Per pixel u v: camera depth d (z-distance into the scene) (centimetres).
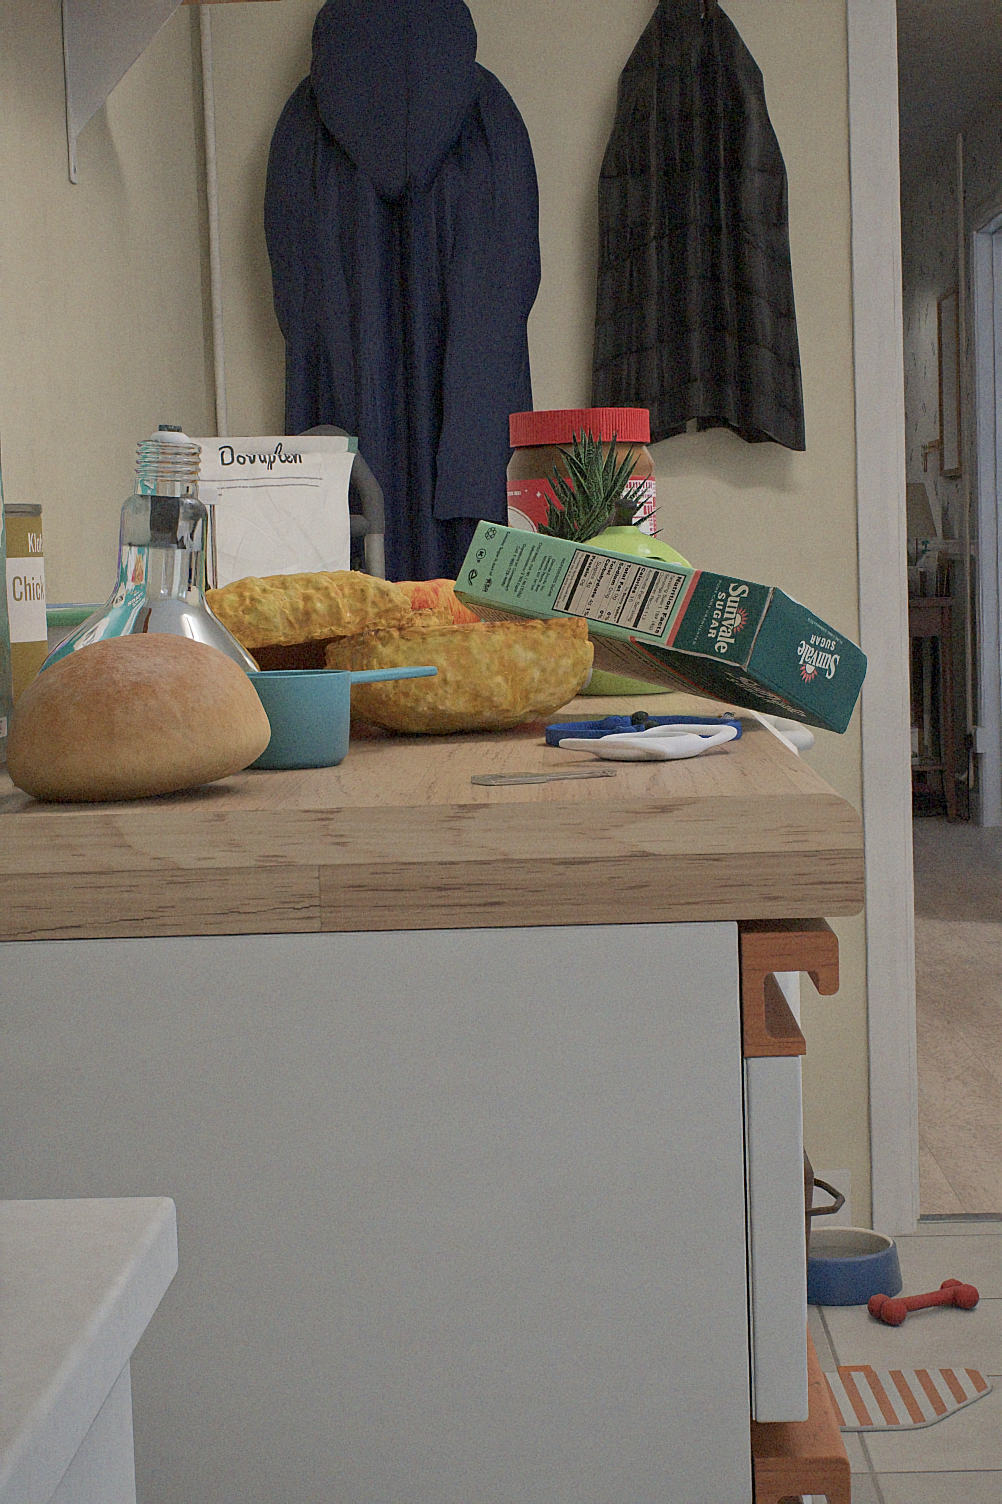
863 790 355.4
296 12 350.0
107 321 280.6
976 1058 480.1
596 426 164.9
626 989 79.9
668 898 79.7
